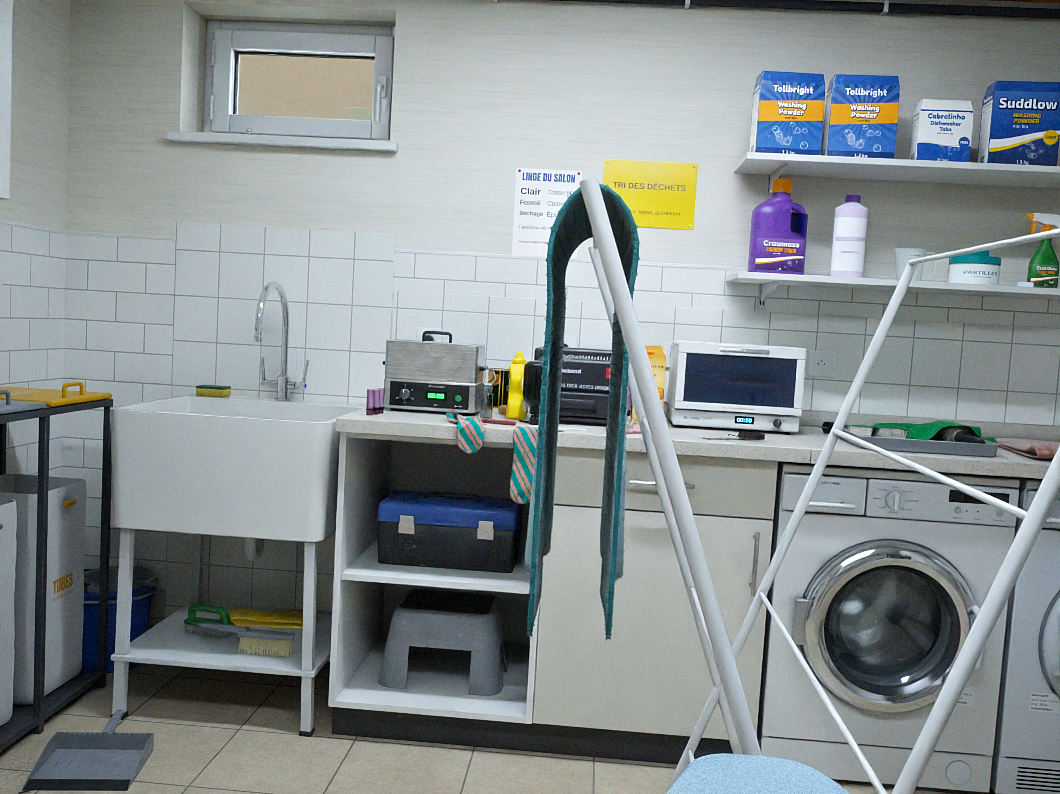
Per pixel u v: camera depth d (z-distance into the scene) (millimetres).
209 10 3181
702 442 2447
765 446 2436
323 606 3210
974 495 814
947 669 2456
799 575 2506
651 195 3040
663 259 3055
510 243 3086
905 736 2516
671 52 3007
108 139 3155
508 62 3045
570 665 2559
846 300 3020
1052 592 2463
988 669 2489
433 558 2704
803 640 2487
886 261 3006
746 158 2741
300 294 3140
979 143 2802
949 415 3020
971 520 2461
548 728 2627
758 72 2993
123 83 3138
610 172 3044
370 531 2916
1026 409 3002
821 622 2466
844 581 2456
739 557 2506
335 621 2596
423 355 2737
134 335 3193
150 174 3153
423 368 2740
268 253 3138
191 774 2398
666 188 3035
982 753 2505
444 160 3082
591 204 714
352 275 3123
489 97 3057
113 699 2682
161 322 3183
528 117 3053
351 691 2683
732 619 2519
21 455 3012
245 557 2900
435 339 3110
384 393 2753
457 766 2524
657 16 3003
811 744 2538
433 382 2741
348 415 2579
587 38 3023
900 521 2478
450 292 3108
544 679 2566
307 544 2610
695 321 3055
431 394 2741
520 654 3060
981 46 2941
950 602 2451
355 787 2381
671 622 2531
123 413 2584
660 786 2478
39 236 3034
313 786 2374
